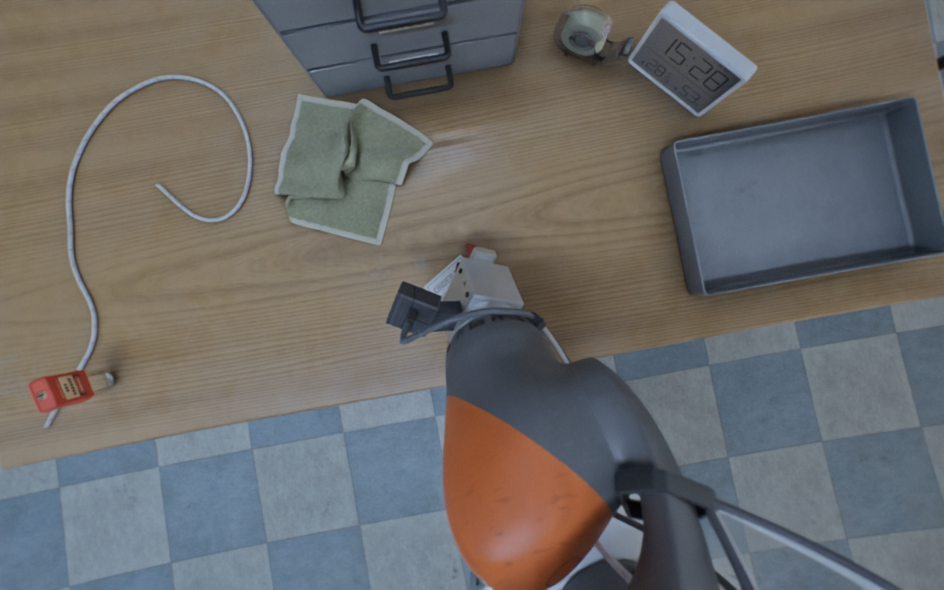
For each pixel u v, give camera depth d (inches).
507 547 9.63
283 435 51.49
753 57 21.80
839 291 21.35
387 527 51.06
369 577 50.85
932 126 21.64
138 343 21.33
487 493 10.13
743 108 21.70
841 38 21.82
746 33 21.85
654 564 8.78
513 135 21.68
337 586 50.82
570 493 9.91
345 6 15.26
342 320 21.35
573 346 21.28
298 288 21.42
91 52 21.88
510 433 10.63
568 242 21.47
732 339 51.79
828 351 51.72
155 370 21.28
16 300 21.42
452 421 12.31
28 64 21.86
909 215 21.17
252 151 21.68
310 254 21.48
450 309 15.97
